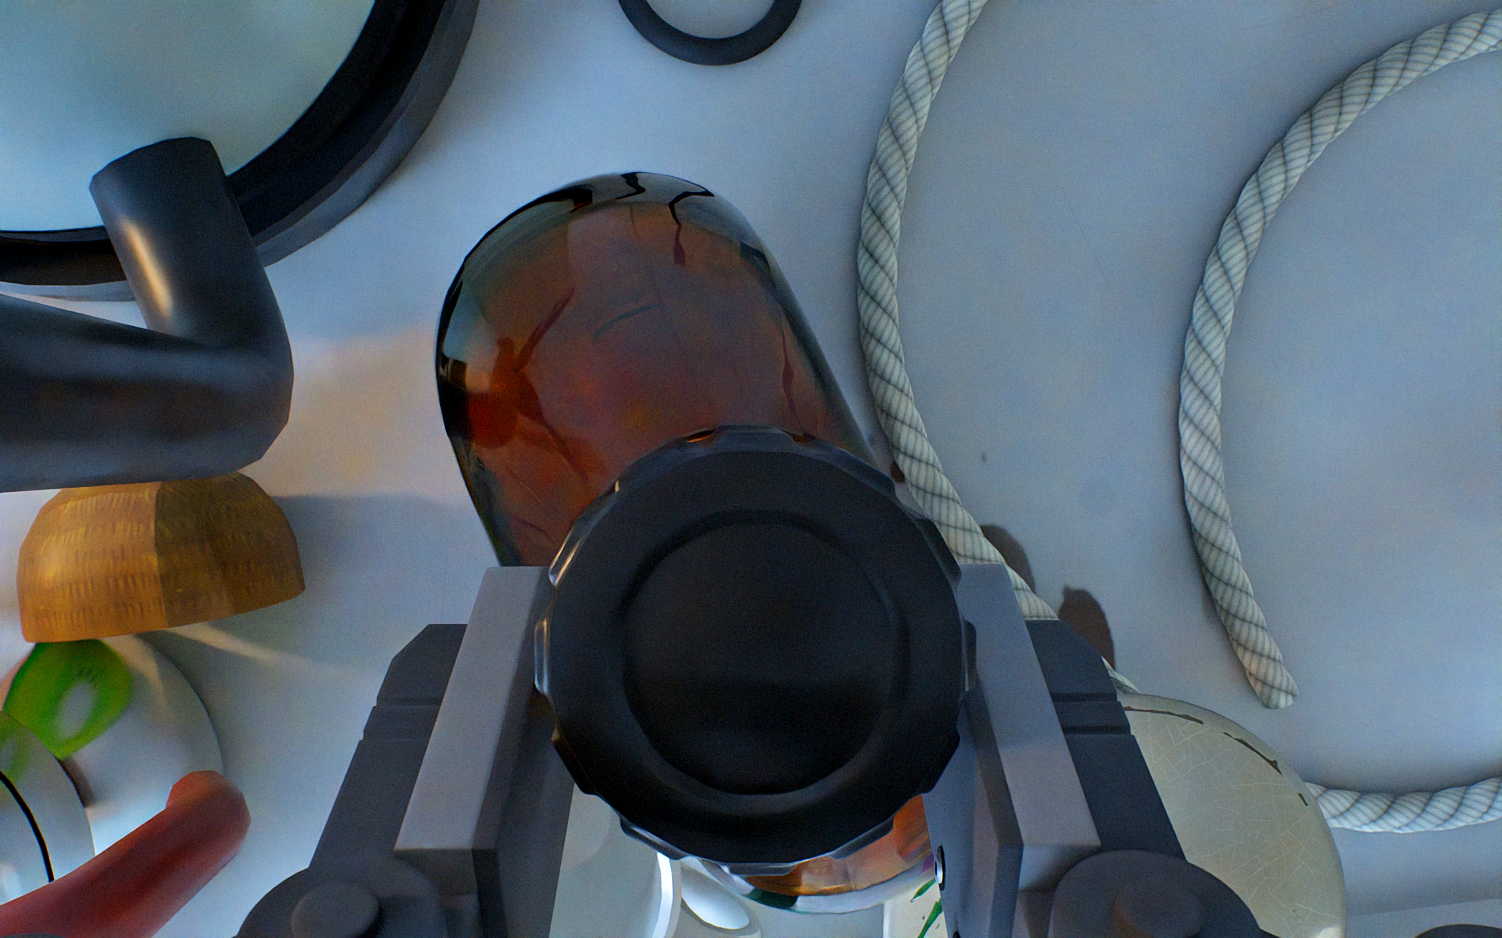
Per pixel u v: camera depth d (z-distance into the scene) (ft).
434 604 0.986
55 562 0.802
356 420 0.971
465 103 0.954
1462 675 1.023
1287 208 0.985
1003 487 0.995
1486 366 1.001
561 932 0.944
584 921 0.948
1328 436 1.001
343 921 0.239
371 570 0.982
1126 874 0.255
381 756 0.312
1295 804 0.703
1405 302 0.995
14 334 0.441
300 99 0.826
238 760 0.990
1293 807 0.702
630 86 0.958
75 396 0.473
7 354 0.432
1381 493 1.007
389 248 0.961
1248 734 0.703
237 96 0.764
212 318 0.719
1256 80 0.975
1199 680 1.015
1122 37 0.968
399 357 0.968
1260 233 0.957
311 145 0.907
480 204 0.961
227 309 0.727
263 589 0.849
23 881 0.730
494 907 0.275
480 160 0.958
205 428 0.599
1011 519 0.997
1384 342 0.997
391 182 0.957
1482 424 1.005
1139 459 0.997
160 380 0.550
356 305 0.964
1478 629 1.020
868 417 0.986
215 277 0.736
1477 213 0.991
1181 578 1.007
